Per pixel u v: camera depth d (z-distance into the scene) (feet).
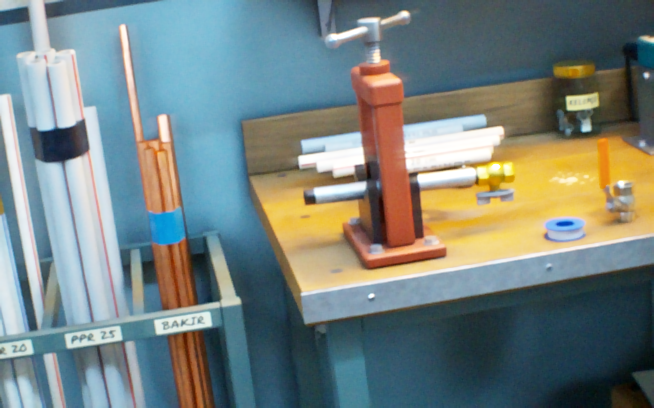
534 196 5.598
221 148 6.617
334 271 4.912
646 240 4.901
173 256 5.438
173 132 6.553
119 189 6.587
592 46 6.794
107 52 6.387
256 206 6.382
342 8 6.522
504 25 6.684
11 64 6.321
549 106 6.755
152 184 5.306
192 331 5.571
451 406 7.234
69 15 6.304
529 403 7.313
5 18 6.253
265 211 5.889
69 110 5.122
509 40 6.710
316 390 6.819
